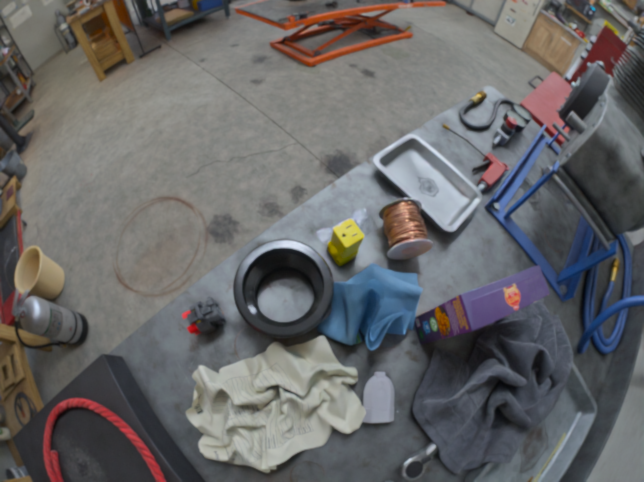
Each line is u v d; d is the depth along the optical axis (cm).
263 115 174.4
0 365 74.5
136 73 210.3
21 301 77.0
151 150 164.1
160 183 152.9
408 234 33.8
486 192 43.9
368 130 169.8
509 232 40.6
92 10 141.9
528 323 29.6
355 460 28.5
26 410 71.7
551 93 64.6
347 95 184.5
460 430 27.4
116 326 120.0
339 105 179.4
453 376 30.3
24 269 108.7
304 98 182.0
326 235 40.0
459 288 37.1
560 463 22.9
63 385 104.7
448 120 51.1
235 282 31.2
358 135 167.6
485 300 23.1
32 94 232.6
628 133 17.6
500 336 32.3
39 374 104.9
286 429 28.3
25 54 226.4
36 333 83.0
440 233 40.5
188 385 31.8
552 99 62.7
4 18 134.4
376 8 170.7
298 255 34.5
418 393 30.4
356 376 31.4
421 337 33.3
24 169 162.1
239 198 148.2
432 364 31.3
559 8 176.6
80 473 20.6
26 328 78.6
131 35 262.0
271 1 168.8
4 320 107.5
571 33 176.9
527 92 215.9
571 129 35.0
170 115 177.8
